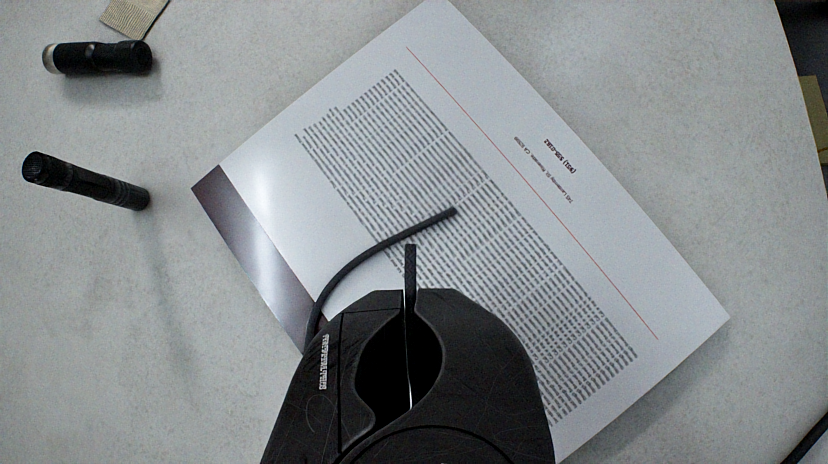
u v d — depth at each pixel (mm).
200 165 308
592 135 278
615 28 286
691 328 242
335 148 282
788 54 270
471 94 276
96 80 331
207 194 288
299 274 273
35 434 297
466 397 105
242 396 282
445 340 127
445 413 100
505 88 274
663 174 270
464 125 274
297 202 280
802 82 905
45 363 303
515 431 94
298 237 277
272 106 307
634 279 250
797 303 249
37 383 302
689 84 275
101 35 337
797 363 244
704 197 265
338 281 266
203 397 285
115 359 296
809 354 243
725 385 248
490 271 260
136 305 300
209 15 325
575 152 264
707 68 275
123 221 310
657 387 253
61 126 329
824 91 924
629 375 243
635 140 275
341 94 286
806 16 952
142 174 313
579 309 251
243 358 285
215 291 294
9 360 308
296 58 310
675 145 271
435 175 272
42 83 339
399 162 276
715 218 262
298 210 279
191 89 318
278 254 277
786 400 242
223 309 291
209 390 285
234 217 284
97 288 305
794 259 252
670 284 247
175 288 298
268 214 281
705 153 268
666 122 274
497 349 122
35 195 324
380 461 89
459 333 131
